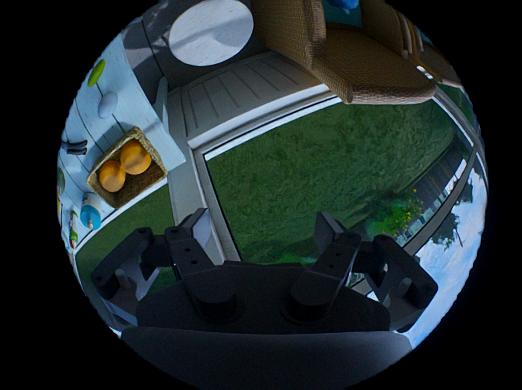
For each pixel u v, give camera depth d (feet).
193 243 0.247
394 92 1.569
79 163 1.112
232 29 1.760
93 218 1.356
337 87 1.778
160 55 2.575
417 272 0.194
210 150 2.288
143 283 0.234
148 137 1.478
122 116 1.185
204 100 2.817
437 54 2.811
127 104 1.142
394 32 1.913
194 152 2.286
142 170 1.481
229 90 2.822
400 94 1.579
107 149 1.267
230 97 2.692
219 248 1.524
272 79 2.778
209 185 1.978
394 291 0.199
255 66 3.180
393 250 0.264
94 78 0.606
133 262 0.219
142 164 1.434
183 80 3.269
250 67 3.175
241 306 0.167
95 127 1.052
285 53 2.205
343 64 1.802
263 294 0.191
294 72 2.811
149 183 1.608
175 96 3.104
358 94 1.577
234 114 2.259
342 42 2.189
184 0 1.698
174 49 1.640
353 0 1.518
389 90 1.565
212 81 3.167
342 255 0.235
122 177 1.440
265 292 0.195
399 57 2.218
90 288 6.523
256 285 0.206
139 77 2.666
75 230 1.218
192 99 2.941
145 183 1.614
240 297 0.184
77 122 0.827
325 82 1.916
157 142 1.565
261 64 3.190
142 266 0.282
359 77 1.678
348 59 1.875
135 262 0.224
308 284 0.171
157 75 2.877
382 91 1.563
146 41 2.118
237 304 0.169
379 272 0.301
